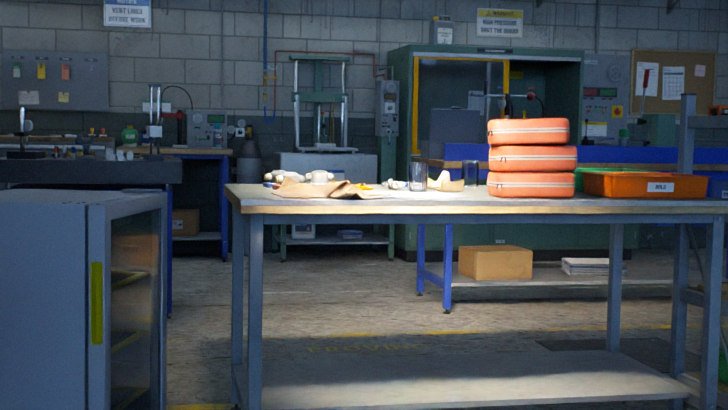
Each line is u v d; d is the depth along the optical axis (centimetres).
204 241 798.2
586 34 855.1
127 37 772.8
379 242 765.5
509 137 301.8
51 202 235.8
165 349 281.3
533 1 842.4
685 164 354.8
